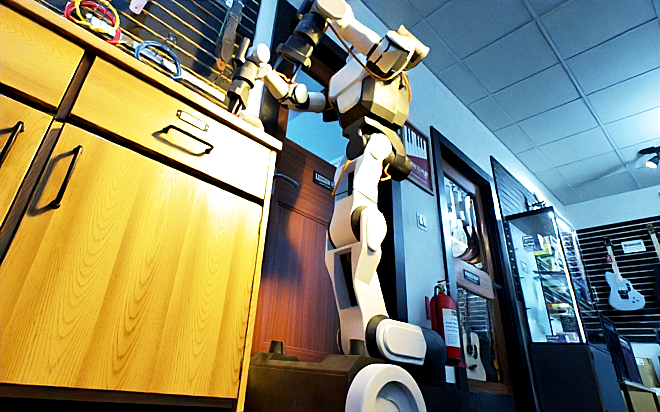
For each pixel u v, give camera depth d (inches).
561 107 146.36
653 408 151.04
